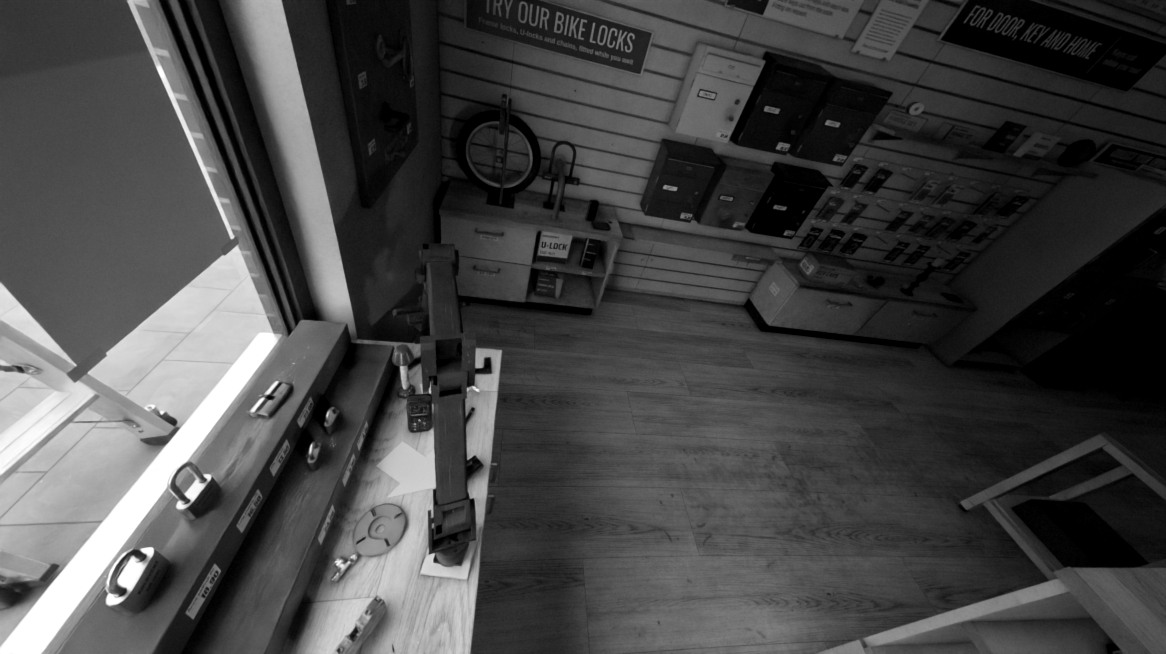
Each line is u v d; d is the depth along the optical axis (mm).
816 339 2767
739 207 2189
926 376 2717
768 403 2163
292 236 867
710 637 1289
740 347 2496
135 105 527
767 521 1633
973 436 2347
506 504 1447
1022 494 2087
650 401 1978
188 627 559
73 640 500
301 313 947
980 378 2849
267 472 693
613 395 1952
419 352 1101
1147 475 1427
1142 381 3359
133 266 547
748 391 2200
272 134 737
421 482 839
